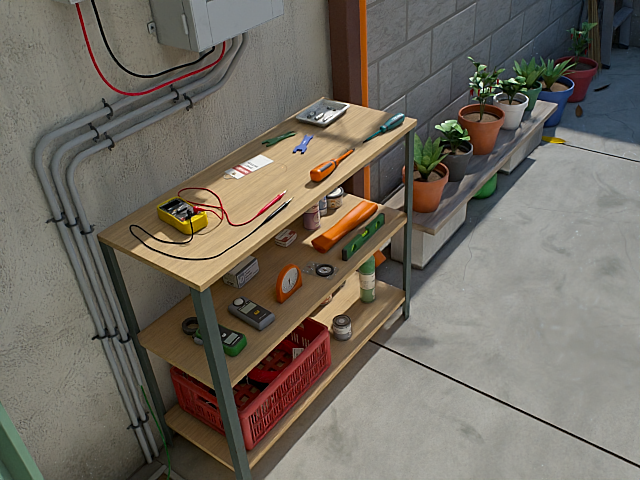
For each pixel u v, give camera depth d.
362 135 1.795
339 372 2.134
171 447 1.933
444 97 2.790
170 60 1.495
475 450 1.855
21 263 1.345
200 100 1.614
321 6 1.889
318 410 2.010
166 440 1.939
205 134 1.667
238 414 1.658
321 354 1.925
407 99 2.517
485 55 3.014
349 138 1.785
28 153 1.278
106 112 1.375
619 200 2.854
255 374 1.903
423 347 2.201
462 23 2.700
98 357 1.610
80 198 1.414
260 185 1.607
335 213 2.092
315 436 1.931
